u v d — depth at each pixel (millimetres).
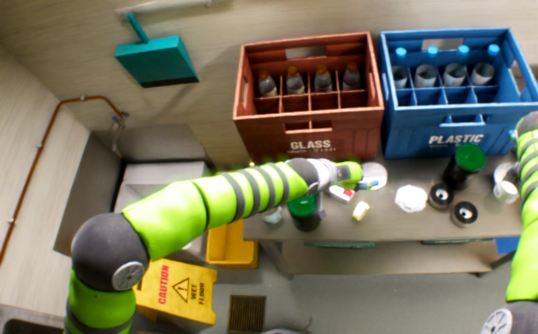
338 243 1414
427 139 953
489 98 1051
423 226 953
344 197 1012
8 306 1054
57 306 1405
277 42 1053
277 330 1450
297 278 1798
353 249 1601
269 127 957
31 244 1298
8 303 1154
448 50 1015
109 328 419
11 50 1210
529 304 262
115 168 1921
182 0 998
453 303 1572
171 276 1552
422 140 959
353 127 935
